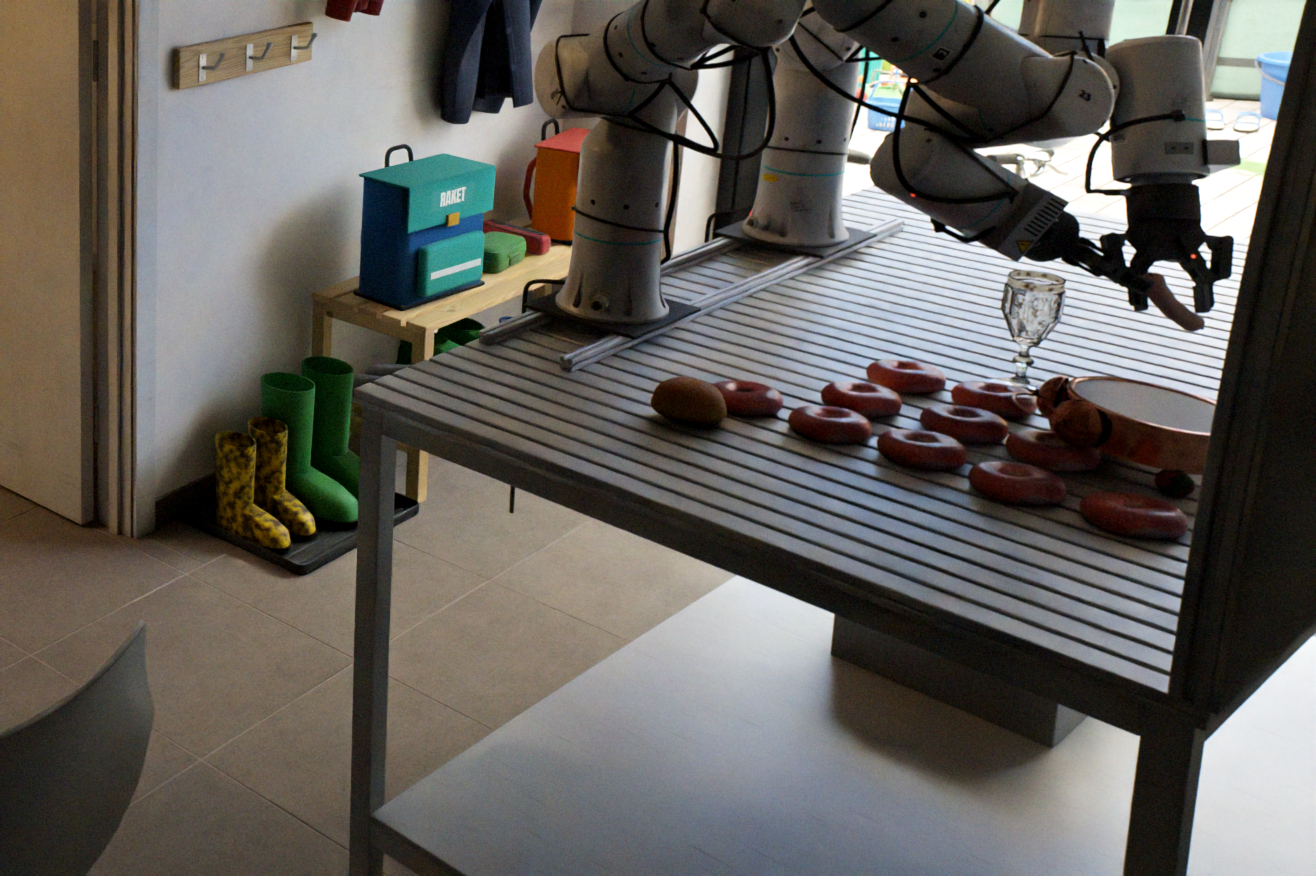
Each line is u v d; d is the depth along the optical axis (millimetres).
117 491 3715
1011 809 2533
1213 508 1580
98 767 1851
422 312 3867
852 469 2081
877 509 1980
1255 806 2574
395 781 2909
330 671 3225
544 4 4488
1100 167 6724
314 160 3927
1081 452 2082
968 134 2172
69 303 3646
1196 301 2337
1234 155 2316
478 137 4403
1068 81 2089
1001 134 2149
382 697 2428
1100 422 2054
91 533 3753
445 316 3830
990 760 2640
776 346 2470
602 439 2152
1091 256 2239
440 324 3803
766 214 2872
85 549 3682
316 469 3854
